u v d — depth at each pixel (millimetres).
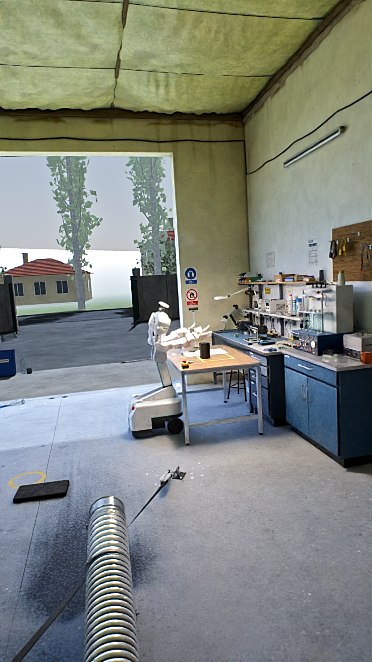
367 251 3799
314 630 2006
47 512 3203
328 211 4463
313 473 3563
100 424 5138
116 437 4673
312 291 4350
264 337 5313
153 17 3929
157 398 4713
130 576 1962
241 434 4537
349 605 2142
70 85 5038
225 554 2594
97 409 5762
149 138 6183
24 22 3825
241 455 4007
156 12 3880
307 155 4772
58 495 3421
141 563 2558
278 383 4646
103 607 1726
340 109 4086
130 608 1765
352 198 4050
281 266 5656
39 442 4663
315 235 4756
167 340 4959
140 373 7857
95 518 2298
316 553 2552
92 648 1568
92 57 4464
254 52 4470
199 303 6639
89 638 1626
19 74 4764
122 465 3947
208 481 3536
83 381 7488
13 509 3277
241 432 4594
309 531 2772
